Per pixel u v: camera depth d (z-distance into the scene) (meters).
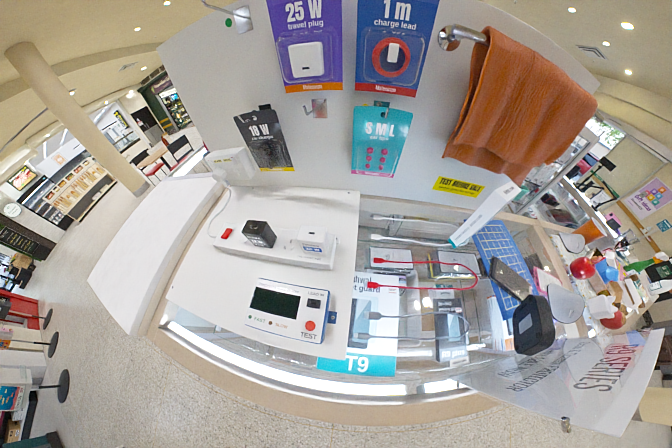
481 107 0.126
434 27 0.097
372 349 0.317
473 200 0.341
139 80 2.389
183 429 0.382
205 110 0.212
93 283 0.160
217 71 0.154
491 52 0.073
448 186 0.323
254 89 0.191
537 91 0.080
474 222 0.231
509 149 0.150
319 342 0.171
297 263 0.250
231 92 0.190
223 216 0.338
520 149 0.141
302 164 0.332
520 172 0.197
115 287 0.173
